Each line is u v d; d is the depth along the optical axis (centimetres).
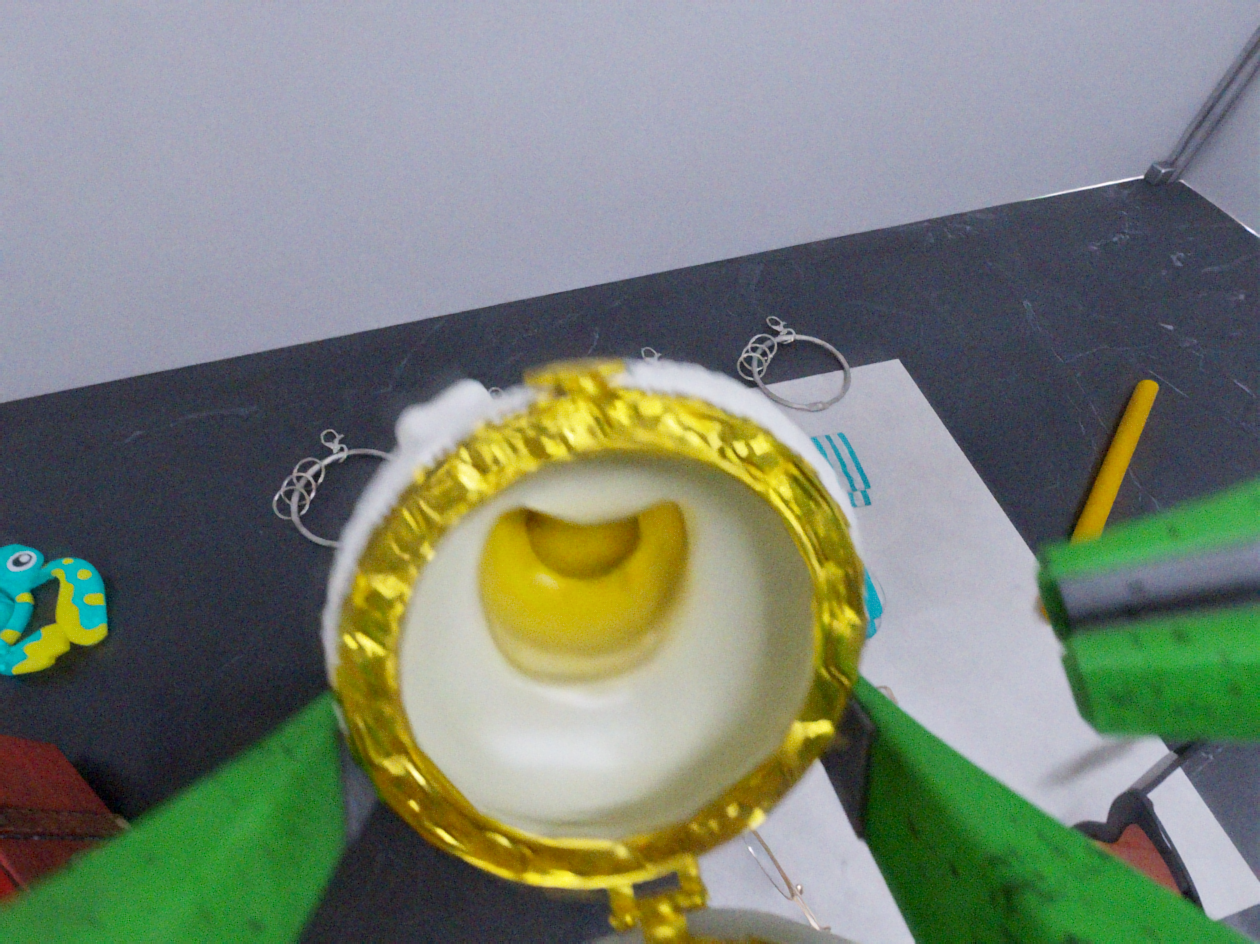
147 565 45.2
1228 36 62.7
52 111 39.4
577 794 10.9
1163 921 5.8
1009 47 56.2
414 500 7.8
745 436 8.5
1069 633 7.5
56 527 46.8
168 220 46.2
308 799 8.2
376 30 41.2
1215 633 5.7
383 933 33.7
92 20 36.7
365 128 45.5
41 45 36.9
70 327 50.1
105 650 41.8
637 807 10.9
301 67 41.5
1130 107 65.9
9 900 26.2
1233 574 6.2
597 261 60.5
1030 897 6.1
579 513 10.7
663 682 11.5
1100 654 6.1
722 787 10.0
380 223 51.2
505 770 10.6
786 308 61.2
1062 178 70.9
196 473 49.6
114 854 6.4
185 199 45.5
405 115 45.6
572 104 48.6
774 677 11.2
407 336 58.3
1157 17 58.5
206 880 6.2
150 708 39.8
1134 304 62.3
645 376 8.4
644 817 10.8
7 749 33.7
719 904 34.6
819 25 49.6
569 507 10.6
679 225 60.2
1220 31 61.9
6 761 32.8
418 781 8.5
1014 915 6.1
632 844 9.5
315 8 39.4
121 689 40.4
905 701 40.8
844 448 51.4
